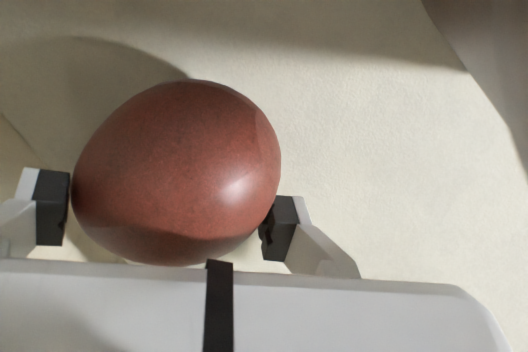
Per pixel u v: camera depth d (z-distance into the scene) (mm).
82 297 127
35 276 128
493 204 220
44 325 119
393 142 209
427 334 148
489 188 217
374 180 216
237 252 232
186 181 154
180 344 125
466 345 149
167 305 132
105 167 161
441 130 207
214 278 141
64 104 205
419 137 208
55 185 168
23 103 205
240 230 168
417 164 213
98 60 198
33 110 206
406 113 204
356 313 147
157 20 191
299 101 203
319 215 224
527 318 244
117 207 160
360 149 211
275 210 187
